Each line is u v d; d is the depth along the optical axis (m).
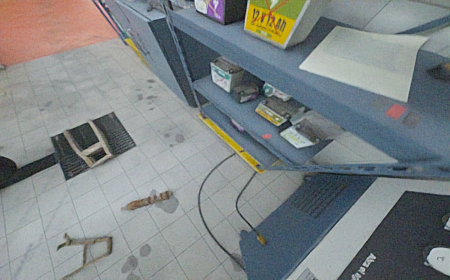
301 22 0.255
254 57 0.271
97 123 1.236
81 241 0.777
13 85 1.471
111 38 1.989
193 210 0.884
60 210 0.881
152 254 0.773
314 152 0.537
